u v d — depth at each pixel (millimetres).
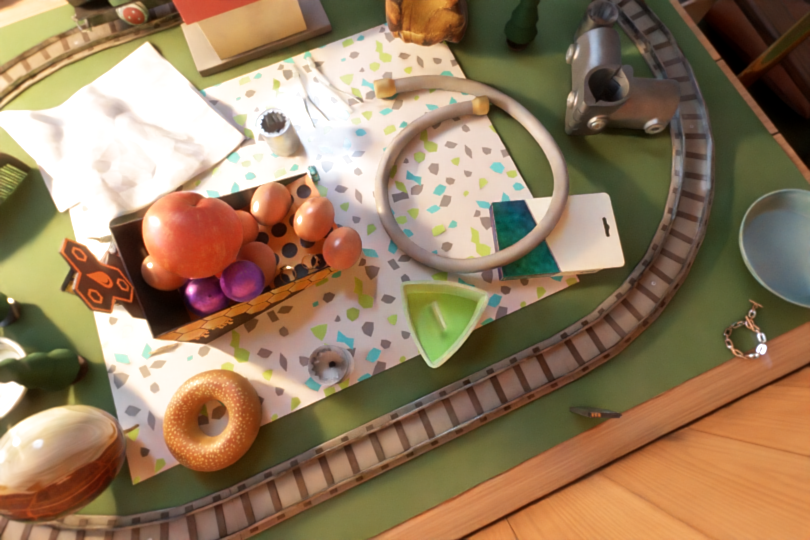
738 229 478
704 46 548
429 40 491
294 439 422
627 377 436
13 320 453
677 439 408
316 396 431
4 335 453
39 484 318
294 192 473
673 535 276
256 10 491
